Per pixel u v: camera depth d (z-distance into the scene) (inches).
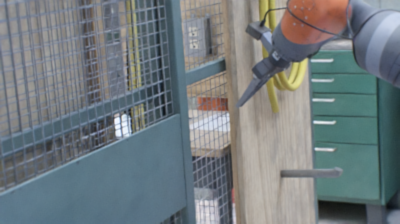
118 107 61.07
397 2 174.02
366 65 66.80
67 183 54.69
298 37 71.10
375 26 65.71
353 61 161.39
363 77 161.16
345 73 180.10
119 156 60.20
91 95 63.75
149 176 64.09
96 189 57.70
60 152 60.57
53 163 57.48
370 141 163.20
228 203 88.37
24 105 56.83
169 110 68.55
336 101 164.60
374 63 65.91
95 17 58.05
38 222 52.13
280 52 73.04
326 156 167.96
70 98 61.47
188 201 69.88
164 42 67.01
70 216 55.10
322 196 170.94
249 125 82.97
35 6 55.41
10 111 55.58
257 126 84.79
